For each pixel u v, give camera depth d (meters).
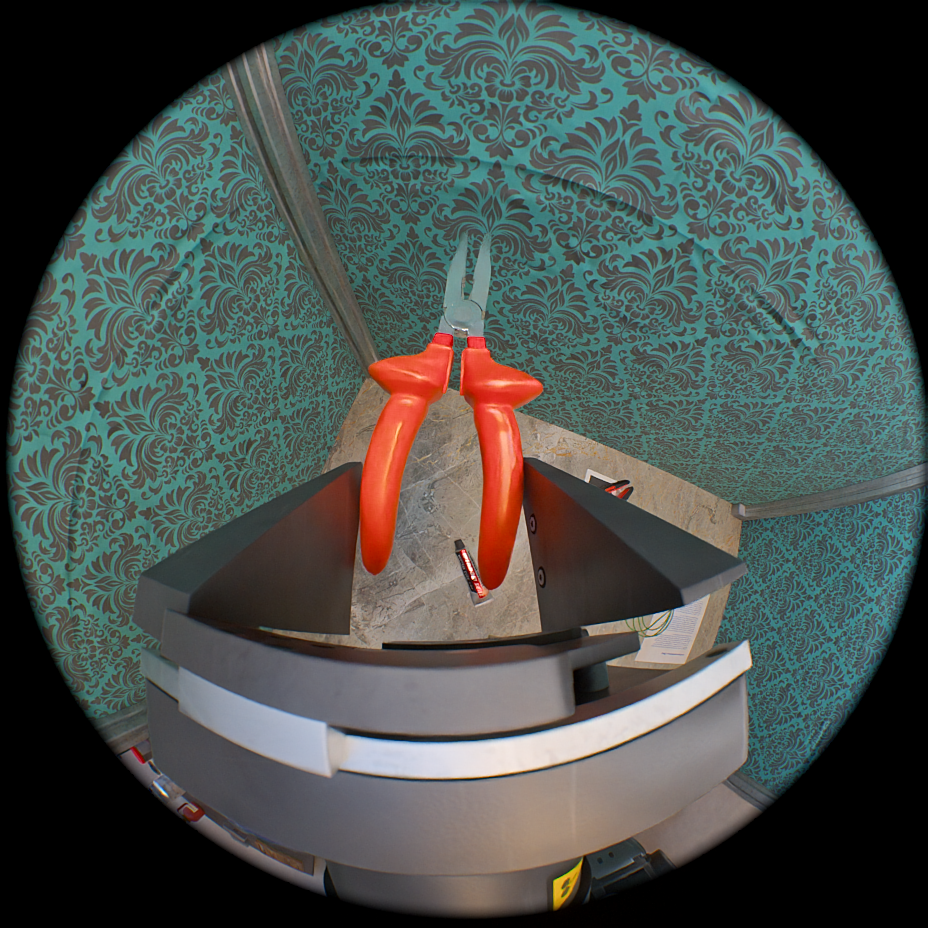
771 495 0.330
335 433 0.443
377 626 0.379
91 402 0.057
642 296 0.175
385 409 0.107
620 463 0.462
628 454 0.464
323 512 0.076
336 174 0.132
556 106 0.061
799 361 0.117
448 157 0.114
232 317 0.167
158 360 0.109
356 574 0.399
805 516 0.256
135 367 0.090
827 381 0.101
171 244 0.073
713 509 0.447
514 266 0.201
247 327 0.189
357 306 0.315
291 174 0.113
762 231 0.063
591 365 0.289
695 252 0.113
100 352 0.055
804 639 0.150
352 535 0.099
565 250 0.168
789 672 0.142
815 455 0.178
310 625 0.057
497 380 0.100
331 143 0.100
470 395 0.108
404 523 0.423
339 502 0.089
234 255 0.134
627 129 0.059
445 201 0.154
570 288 0.202
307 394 0.330
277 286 0.201
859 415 0.081
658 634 0.380
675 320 0.178
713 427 0.276
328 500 0.080
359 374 0.452
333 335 0.334
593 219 0.132
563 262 0.179
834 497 0.182
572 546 0.066
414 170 0.128
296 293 0.231
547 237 0.162
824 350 0.086
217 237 0.108
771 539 0.333
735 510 0.433
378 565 0.106
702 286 0.134
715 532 0.435
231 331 0.173
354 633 0.373
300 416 0.331
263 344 0.220
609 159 0.084
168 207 0.051
